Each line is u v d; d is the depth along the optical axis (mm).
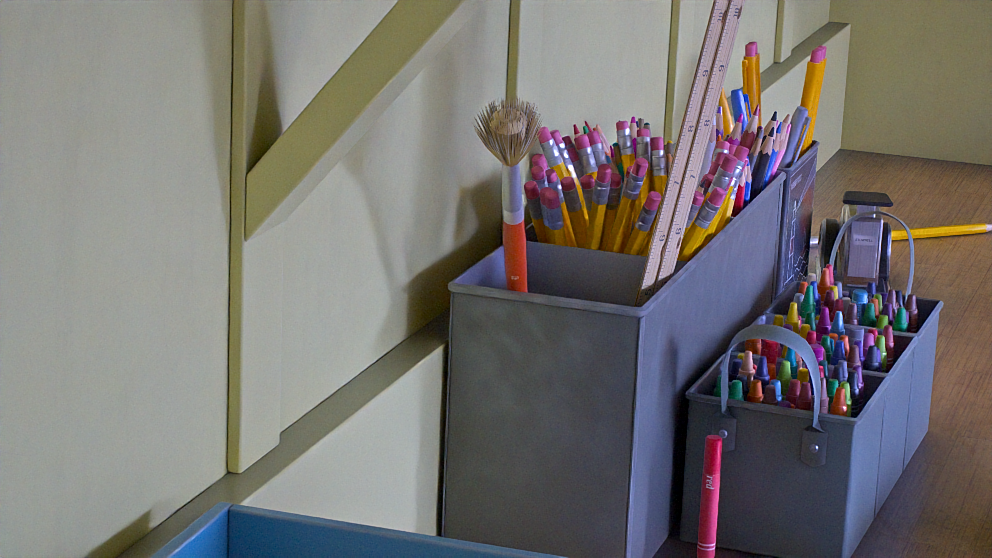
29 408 746
